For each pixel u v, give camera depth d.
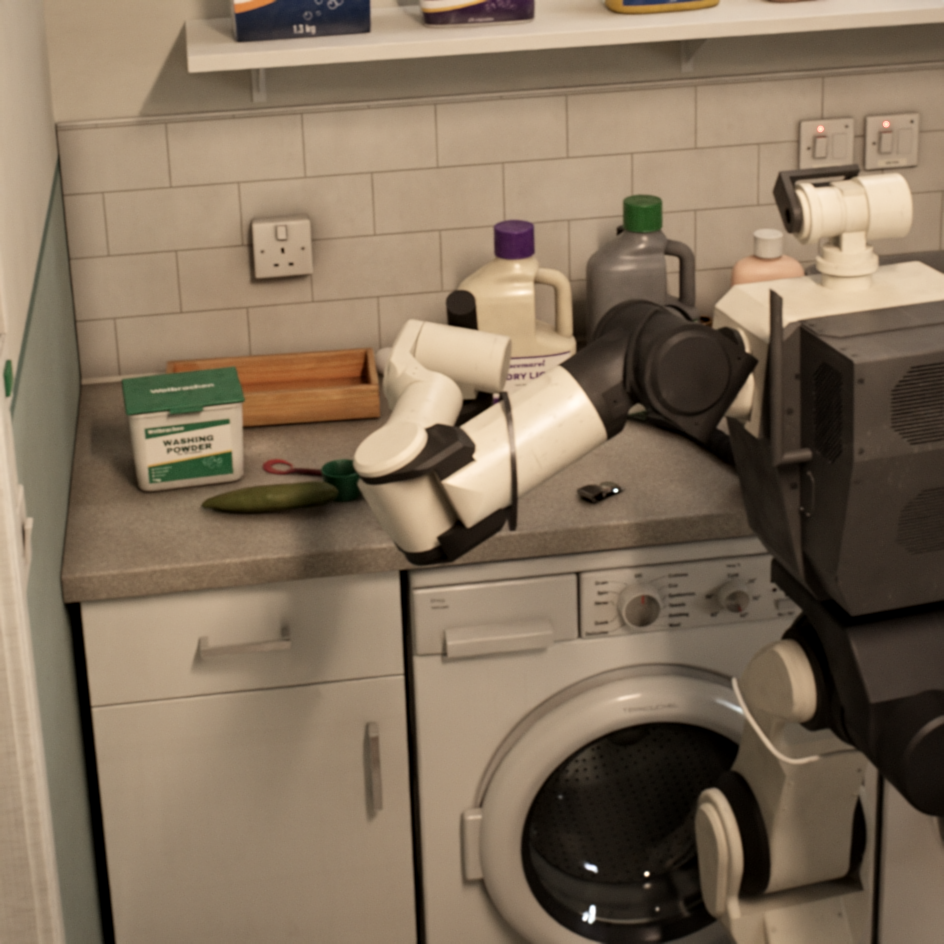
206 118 2.789
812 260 2.987
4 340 1.821
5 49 2.132
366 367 2.837
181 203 2.821
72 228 2.810
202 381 2.552
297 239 2.826
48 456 2.277
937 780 1.847
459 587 2.400
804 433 1.865
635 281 2.699
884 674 1.886
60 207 2.752
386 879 2.517
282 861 2.487
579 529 2.381
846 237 1.927
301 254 2.834
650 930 2.565
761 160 2.927
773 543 1.963
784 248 2.975
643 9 2.667
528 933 2.517
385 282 2.901
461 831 2.511
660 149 2.899
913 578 1.860
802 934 2.246
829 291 1.940
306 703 2.423
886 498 1.798
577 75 2.857
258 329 2.896
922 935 2.664
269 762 2.441
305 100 2.812
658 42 2.859
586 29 2.595
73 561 2.339
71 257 2.823
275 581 2.345
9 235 2.024
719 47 2.875
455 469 1.814
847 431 1.770
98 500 2.498
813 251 2.983
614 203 2.914
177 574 2.324
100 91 2.766
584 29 2.595
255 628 2.382
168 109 2.788
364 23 2.616
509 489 1.824
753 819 2.213
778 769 2.151
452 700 2.451
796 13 2.643
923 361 1.759
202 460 2.510
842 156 2.931
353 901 2.520
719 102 2.890
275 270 2.836
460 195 2.877
